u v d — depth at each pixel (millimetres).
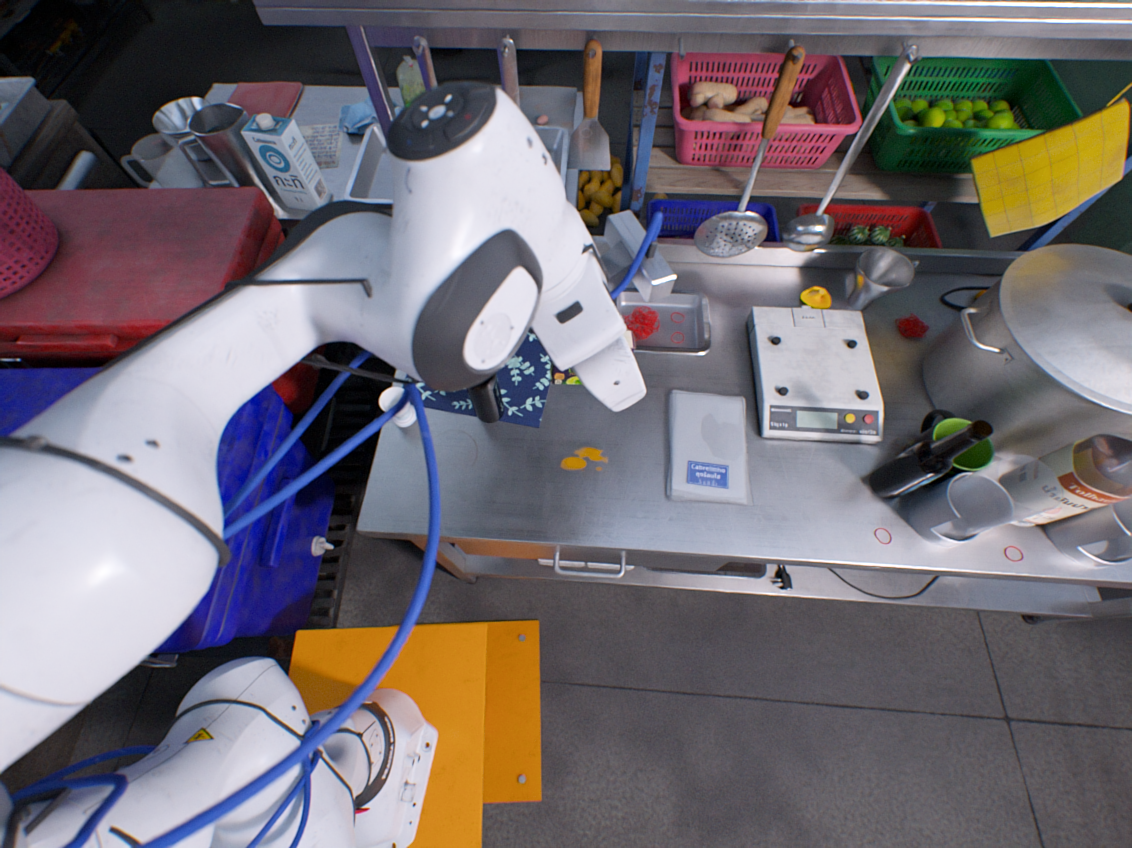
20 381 858
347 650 861
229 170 1110
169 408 263
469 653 855
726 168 1066
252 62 2856
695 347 976
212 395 303
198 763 411
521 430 909
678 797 1316
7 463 200
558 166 1178
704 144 1004
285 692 527
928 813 1291
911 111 1064
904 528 817
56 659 189
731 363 963
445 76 2760
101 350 994
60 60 2649
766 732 1376
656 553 826
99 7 2820
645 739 1374
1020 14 486
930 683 1420
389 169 1223
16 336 943
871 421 867
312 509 1106
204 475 262
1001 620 1489
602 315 378
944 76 1067
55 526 190
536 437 902
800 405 878
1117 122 707
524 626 1496
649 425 908
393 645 249
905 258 941
